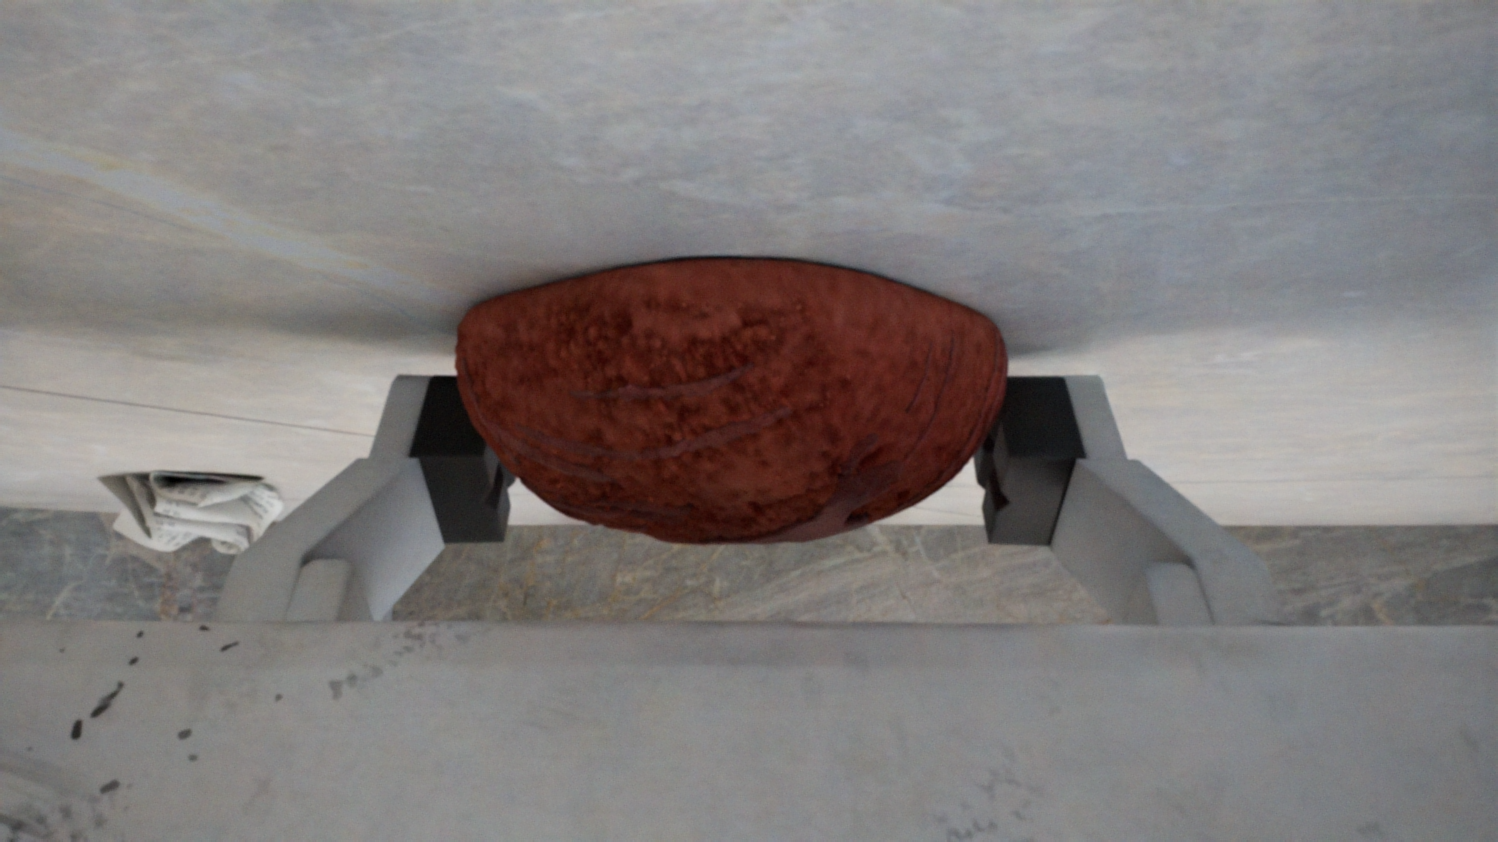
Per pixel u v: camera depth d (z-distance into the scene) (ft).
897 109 0.256
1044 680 0.373
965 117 0.260
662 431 0.388
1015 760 0.355
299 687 0.375
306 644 0.388
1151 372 0.583
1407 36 0.217
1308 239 0.350
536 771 0.354
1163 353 0.533
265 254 0.390
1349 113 0.254
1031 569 2.515
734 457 0.388
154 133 0.281
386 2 0.212
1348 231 0.341
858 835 0.340
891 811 0.344
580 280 0.400
